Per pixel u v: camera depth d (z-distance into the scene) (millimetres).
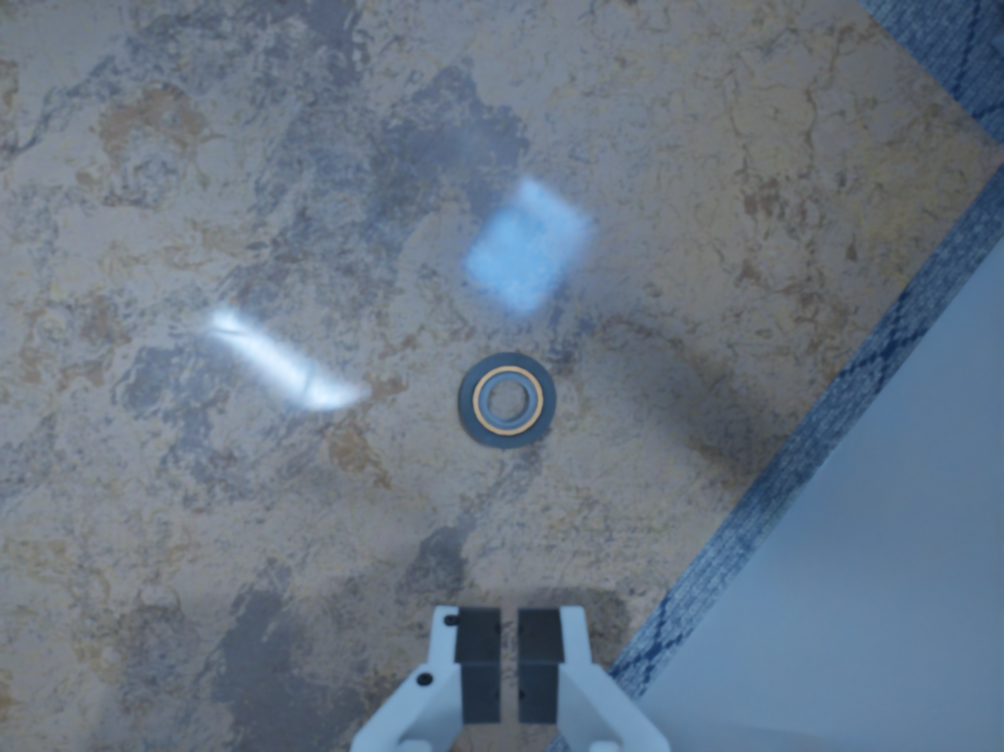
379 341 246
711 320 262
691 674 265
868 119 260
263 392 243
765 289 263
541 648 131
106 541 242
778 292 264
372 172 238
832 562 242
